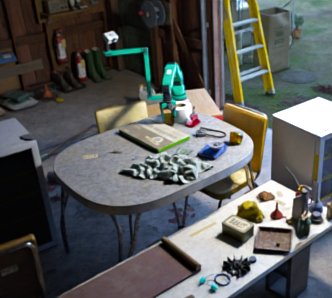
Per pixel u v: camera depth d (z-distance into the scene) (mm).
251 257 2849
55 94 6251
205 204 4133
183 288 2673
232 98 6033
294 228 3104
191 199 4200
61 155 3314
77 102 6021
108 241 3738
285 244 2970
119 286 2671
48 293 3285
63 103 6002
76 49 6656
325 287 3291
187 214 4012
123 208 2806
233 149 3347
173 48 5853
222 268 2802
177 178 3001
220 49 5411
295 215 3164
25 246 2378
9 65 6119
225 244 2982
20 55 6178
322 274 3397
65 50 6437
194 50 5728
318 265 3475
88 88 6408
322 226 3117
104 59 6992
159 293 2626
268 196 3384
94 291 2642
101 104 5957
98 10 6557
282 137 3577
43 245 3632
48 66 6479
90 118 5622
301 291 3247
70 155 3312
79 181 3030
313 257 3547
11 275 2461
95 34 6767
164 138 3435
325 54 7420
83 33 6645
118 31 6714
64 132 5328
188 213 4028
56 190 4353
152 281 2699
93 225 3911
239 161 3207
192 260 2787
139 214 2874
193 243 2995
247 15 7526
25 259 2456
